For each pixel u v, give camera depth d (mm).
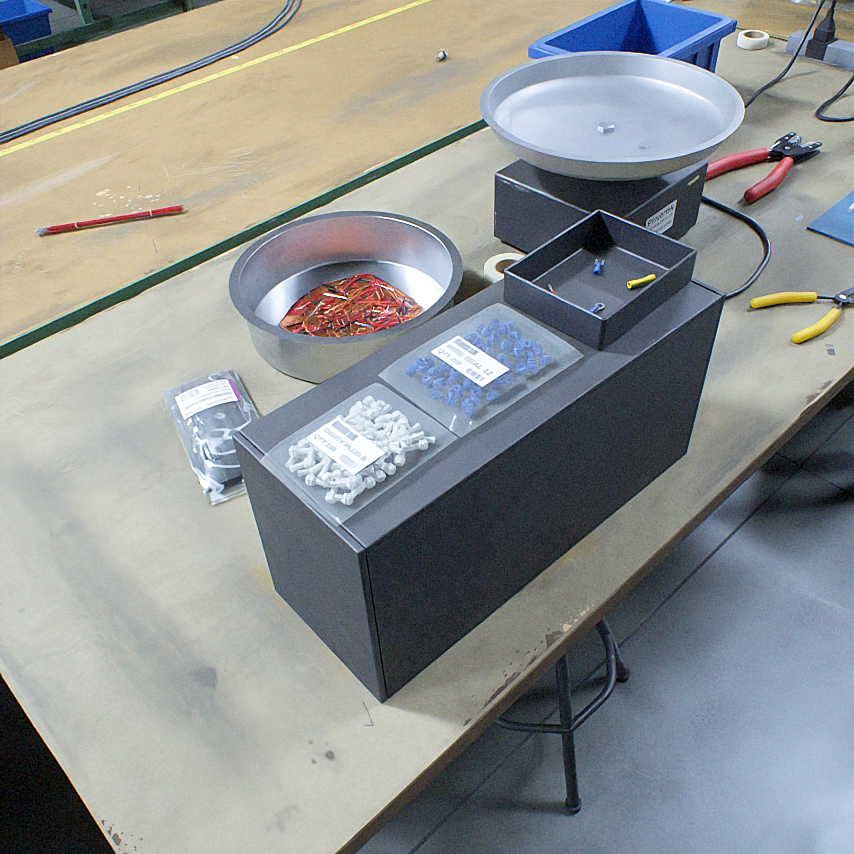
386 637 660
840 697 1637
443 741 692
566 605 780
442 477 618
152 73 1729
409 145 1452
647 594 1823
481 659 744
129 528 868
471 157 1411
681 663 1703
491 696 718
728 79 1590
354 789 667
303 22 1905
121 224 1304
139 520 875
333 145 1464
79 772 686
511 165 1161
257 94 1632
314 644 760
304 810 657
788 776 1534
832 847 1445
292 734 702
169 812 660
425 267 1154
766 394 970
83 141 1517
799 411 948
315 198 1337
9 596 813
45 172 1438
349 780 672
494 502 667
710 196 1289
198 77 1704
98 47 1847
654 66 1181
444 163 1400
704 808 1500
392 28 1854
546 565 803
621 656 1629
